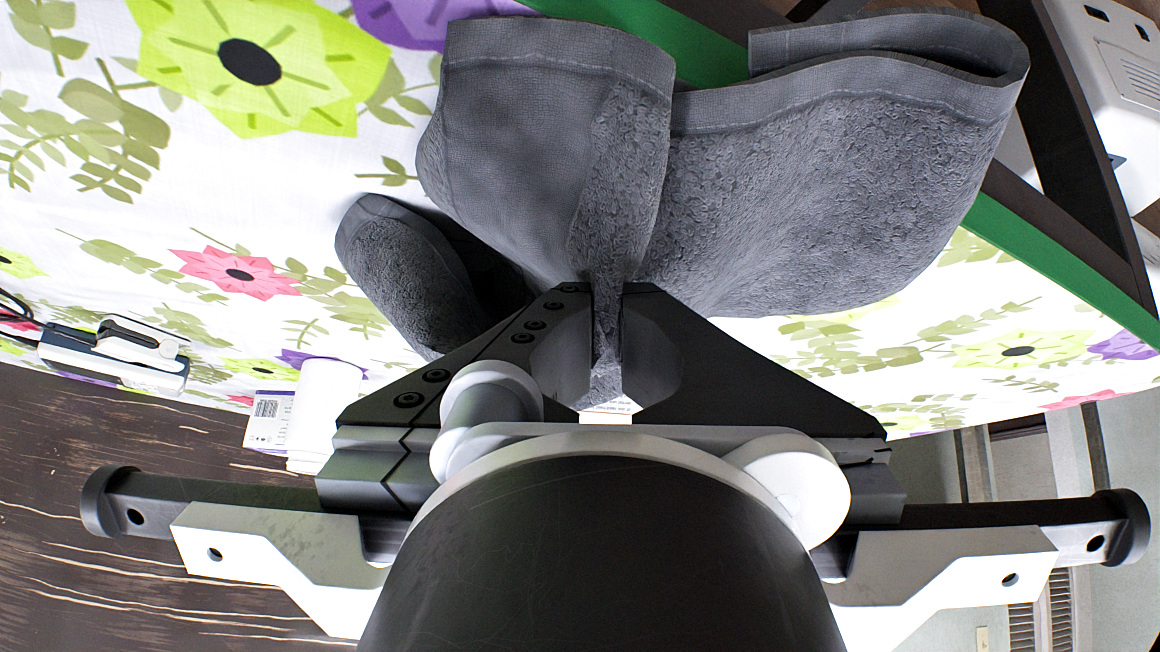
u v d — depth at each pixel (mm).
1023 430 3031
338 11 141
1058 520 80
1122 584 2005
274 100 174
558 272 175
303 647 672
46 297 370
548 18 136
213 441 700
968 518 82
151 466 658
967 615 1701
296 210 237
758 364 114
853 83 150
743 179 158
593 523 51
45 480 598
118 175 219
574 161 158
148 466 657
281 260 284
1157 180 812
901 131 155
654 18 159
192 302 352
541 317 140
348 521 84
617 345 162
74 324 425
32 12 138
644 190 154
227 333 406
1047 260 241
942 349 323
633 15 155
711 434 71
